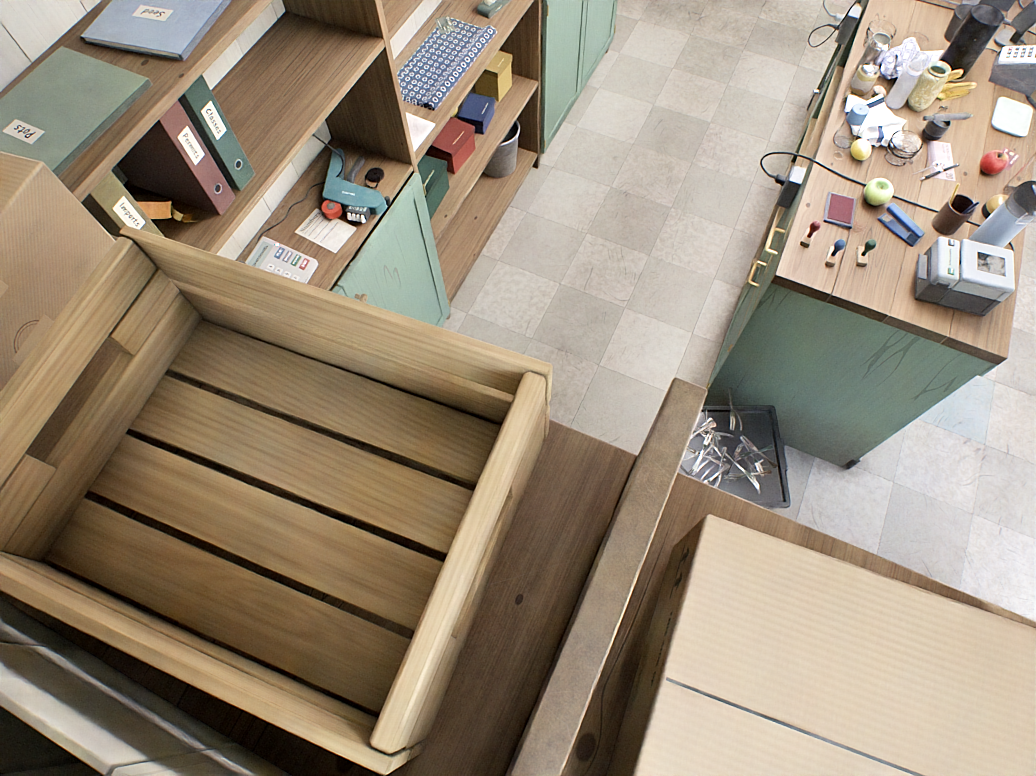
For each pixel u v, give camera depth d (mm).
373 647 444
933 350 1679
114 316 465
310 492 492
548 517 489
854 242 1741
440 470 498
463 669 445
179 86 1055
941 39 2089
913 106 1931
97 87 1031
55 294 540
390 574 465
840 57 2436
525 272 2828
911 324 1635
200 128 1186
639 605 461
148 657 340
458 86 2053
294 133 1405
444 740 427
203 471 500
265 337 546
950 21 2049
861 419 2097
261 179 1350
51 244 523
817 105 2647
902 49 1990
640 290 2777
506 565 475
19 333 517
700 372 2606
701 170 3058
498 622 458
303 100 1448
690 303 2745
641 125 3190
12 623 428
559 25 2547
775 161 3076
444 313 2595
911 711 339
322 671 438
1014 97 1971
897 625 358
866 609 362
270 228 1819
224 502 490
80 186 961
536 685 440
